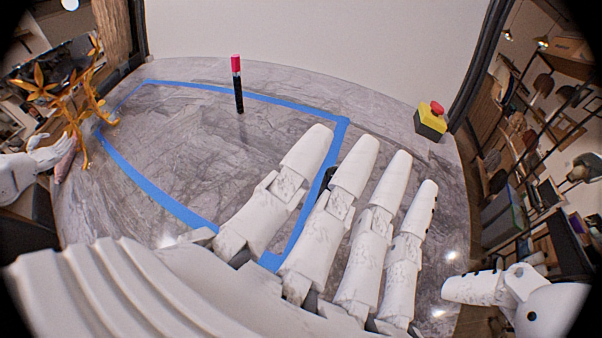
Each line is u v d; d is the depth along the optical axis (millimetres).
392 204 76
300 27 404
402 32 313
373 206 81
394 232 243
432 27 257
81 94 616
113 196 220
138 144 297
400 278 56
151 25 450
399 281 55
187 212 234
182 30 475
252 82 439
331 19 361
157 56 602
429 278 196
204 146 306
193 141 311
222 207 246
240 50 510
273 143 321
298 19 386
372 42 371
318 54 452
